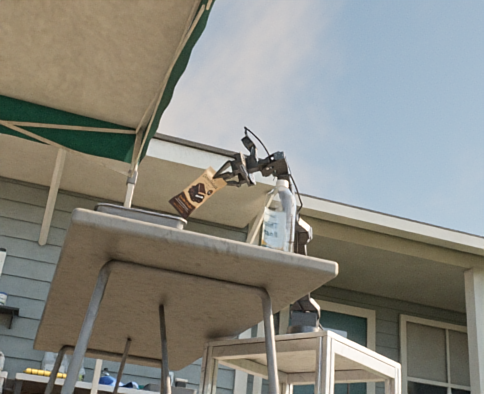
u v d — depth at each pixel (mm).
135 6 2929
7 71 3456
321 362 1898
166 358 1666
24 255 5133
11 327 4907
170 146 4807
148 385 4554
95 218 1384
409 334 7523
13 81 3509
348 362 2037
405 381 7250
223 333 2127
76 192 5461
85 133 3689
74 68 3452
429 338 7592
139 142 3725
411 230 5946
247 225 5891
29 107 3630
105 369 4873
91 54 3372
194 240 1440
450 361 7572
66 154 4858
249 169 2012
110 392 4425
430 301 7617
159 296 1803
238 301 1780
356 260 6614
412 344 7487
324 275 1527
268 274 1553
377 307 7533
